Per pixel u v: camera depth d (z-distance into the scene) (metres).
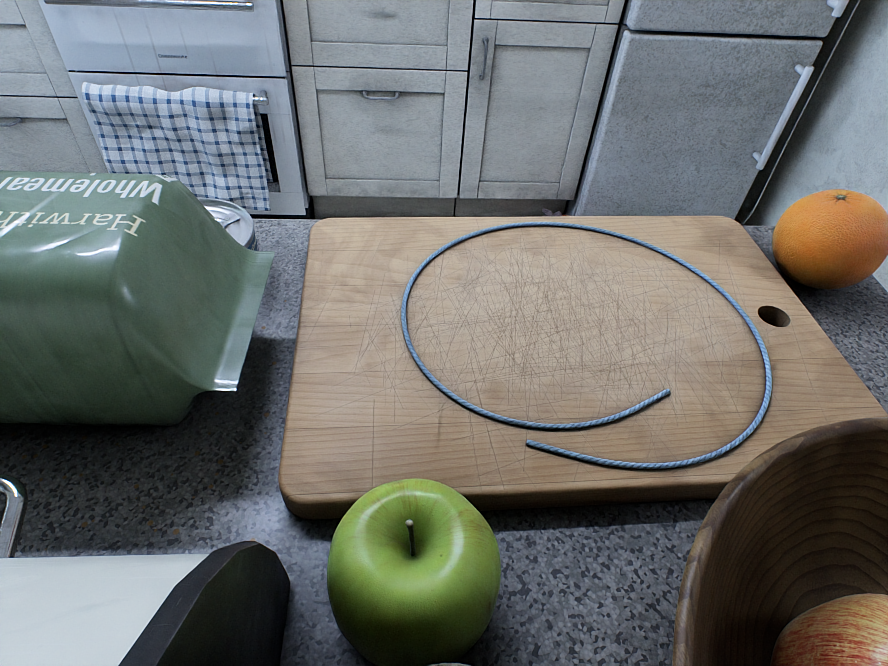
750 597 0.240
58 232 0.264
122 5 1.365
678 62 1.556
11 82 1.568
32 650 0.134
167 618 0.140
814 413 0.338
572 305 0.395
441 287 0.402
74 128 1.669
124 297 0.255
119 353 0.270
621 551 0.294
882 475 0.255
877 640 0.192
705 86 1.607
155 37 1.474
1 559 0.205
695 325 0.387
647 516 0.308
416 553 0.234
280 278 0.431
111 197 0.286
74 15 1.429
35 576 0.173
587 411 0.331
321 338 0.362
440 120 1.708
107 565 0.183
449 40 1.539
